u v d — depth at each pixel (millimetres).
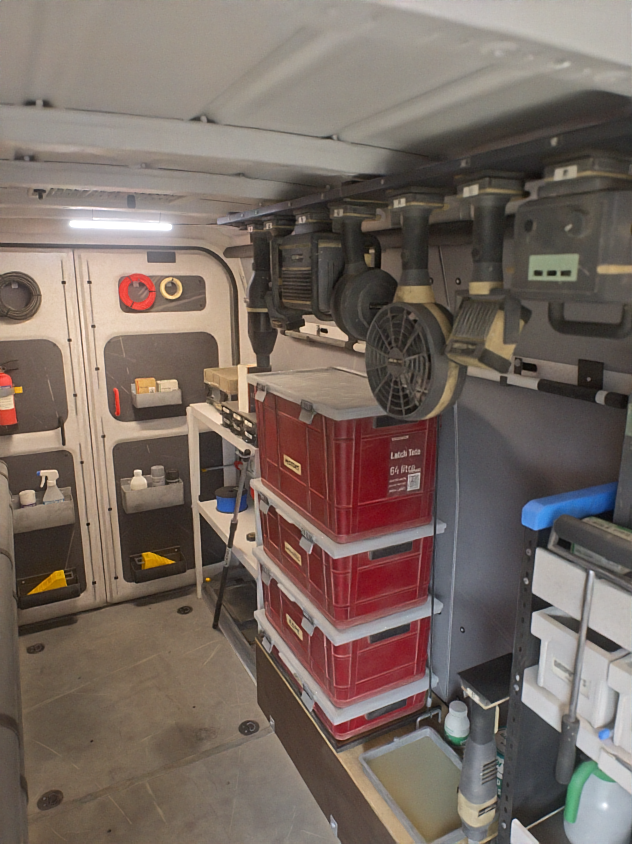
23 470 2852
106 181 1376
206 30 603
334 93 815
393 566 1806
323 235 1328
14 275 2614
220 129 998
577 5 507
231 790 2068
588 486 1413
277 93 811
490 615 1804
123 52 660
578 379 1366
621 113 860
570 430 1426
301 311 1580
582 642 1011
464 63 693
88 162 1312
